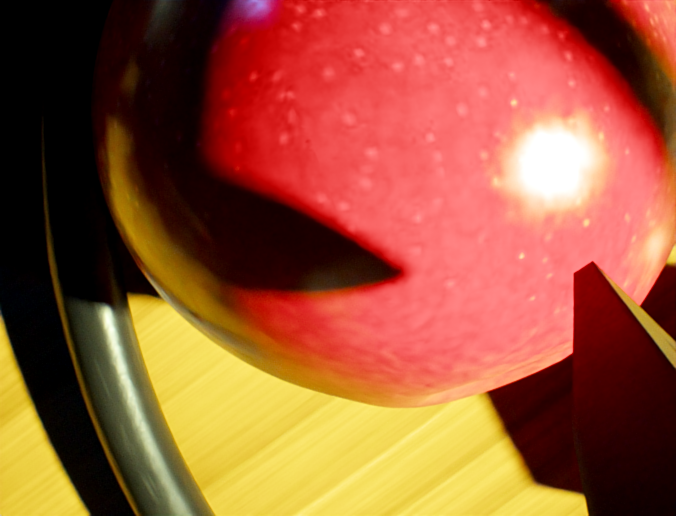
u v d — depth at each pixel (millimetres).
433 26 81
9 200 144
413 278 84
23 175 144
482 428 145
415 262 83
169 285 98
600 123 84
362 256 84
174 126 87
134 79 91
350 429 146
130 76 92
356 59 81
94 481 147
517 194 83
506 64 81
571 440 145
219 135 85
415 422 145
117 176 96
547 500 146
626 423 53
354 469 146
